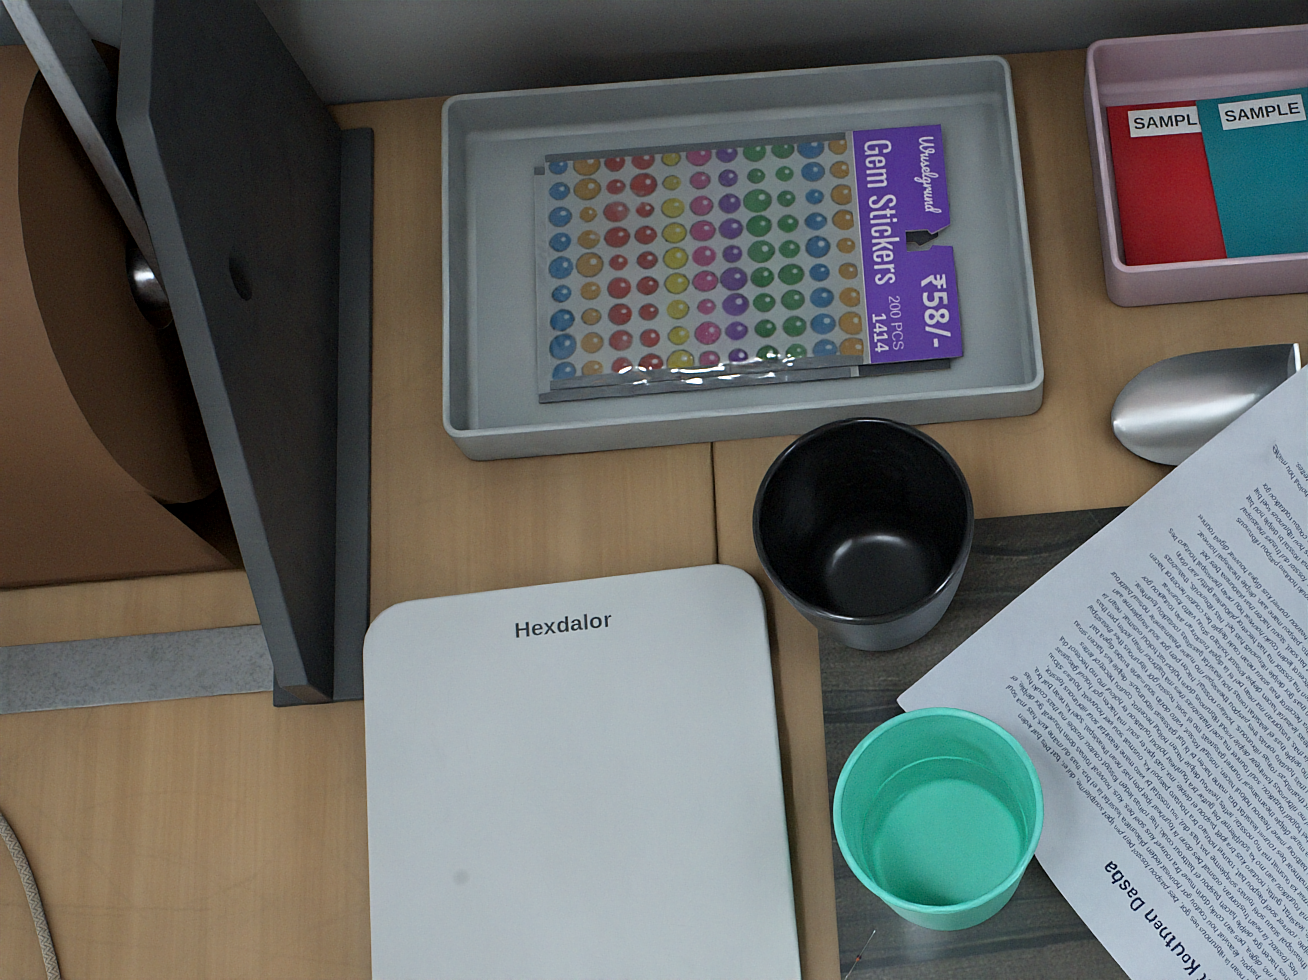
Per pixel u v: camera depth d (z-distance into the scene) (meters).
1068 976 0.655
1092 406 0.723
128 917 0.658
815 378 0.718
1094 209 0.749
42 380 0.556
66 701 0.680
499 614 0.675
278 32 0.712
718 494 0.710
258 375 0.633
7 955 0.654
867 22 0.743
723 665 0.671
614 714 0.665
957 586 0.644
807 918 0.662
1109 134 0.753
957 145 0.753
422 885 0.645
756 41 0.749
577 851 0.650
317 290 0.702
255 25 0.661
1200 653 0.690
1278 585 0.699
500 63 0.746
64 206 0.566
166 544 0.654
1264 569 0.701
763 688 0.668
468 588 0.697
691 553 0.702
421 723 0.663
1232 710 0.684
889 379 0.722
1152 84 0.762
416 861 0.648
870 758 0.593
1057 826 0.668
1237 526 0.704
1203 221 0.742
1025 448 0.717
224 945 0.656
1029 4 0.742
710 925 0.643
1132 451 0.711
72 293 0.566
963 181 0.748
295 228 0.684
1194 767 0.677
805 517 0.663
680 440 0.708
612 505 0.708
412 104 0.758
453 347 0.701
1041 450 0.717
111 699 0.680
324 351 0.704
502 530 0.704
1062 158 0.755
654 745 0.661
